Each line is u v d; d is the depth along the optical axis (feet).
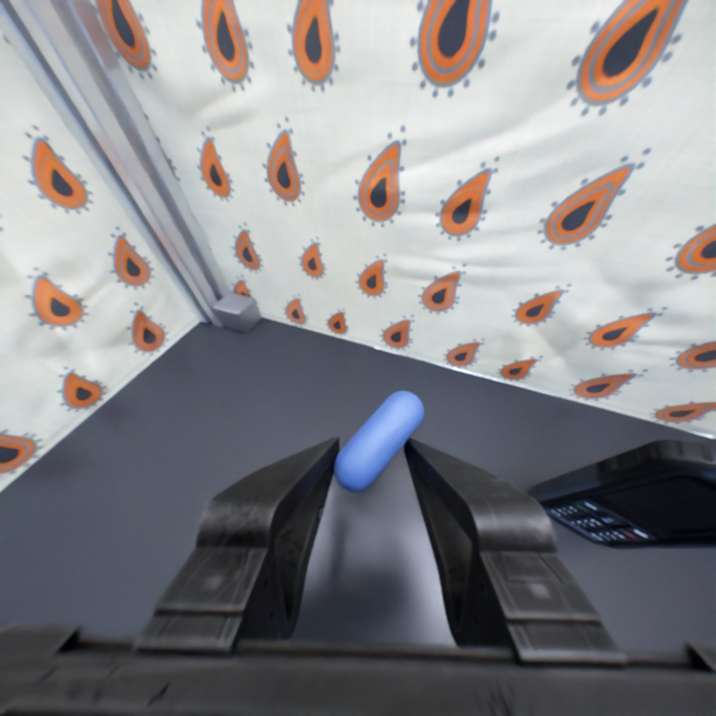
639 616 0.530
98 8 0.508
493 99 0.427
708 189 0.423
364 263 0.750
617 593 0.553
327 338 1.053
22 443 0.664
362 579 0.556
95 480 0.671
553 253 0.569
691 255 0.494
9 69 0.504
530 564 0.182
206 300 0.961
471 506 0.206
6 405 0.619
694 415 0.770
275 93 0.517
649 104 0.380
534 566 0.181
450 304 0.759
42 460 0.700
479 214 0.559
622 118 0.398
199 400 0.840
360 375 0.930
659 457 0.371
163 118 0.627
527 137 0.447
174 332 0.998
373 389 0.891
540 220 0.531
